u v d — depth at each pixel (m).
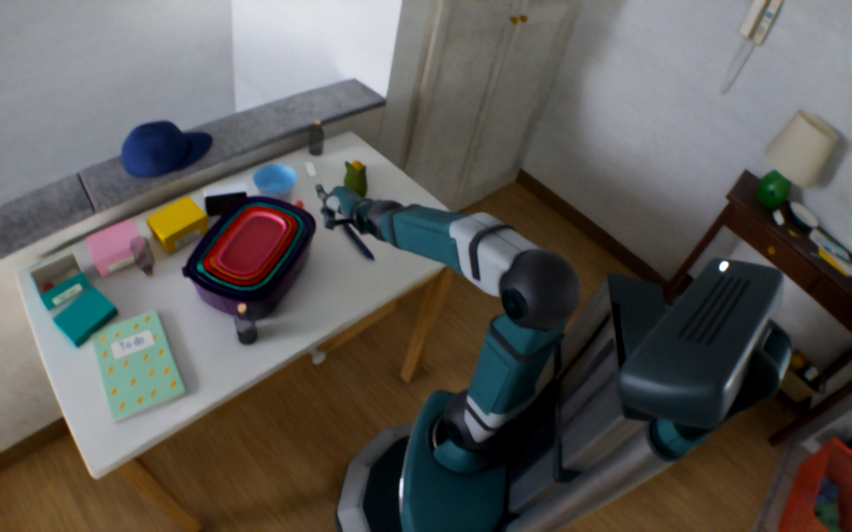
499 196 2.564
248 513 1.316
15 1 1.278
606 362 0.620
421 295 2.021
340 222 0.883
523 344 0.591
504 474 0.867
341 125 1.443
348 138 1.417
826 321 1.668
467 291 2.079
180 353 0.862
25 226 0.907
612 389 0.580
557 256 0.575
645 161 2.070
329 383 1.676
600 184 2.304
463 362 1.834
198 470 1.370
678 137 1.901
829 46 1.283
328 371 1.708
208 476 1.365
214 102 2.266
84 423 0.723
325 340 0.968
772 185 1.486
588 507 0.552
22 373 1.077
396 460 1.278
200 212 1.041
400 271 1.103
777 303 0.367
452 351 1.860
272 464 1.439
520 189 2.642
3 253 0.854
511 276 0.572
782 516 1.513
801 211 1.561
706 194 1.909
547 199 2.576
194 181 1.177
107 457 0.695
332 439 1.538
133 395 0.772
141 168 1.056
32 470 1.210
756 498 1.576
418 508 0.799
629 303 0.654
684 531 1.465
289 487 1.399
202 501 1.307
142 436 0.737
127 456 0.711
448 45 1.518
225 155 1.187
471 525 0.791
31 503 1.141
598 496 0.526
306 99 1.420
